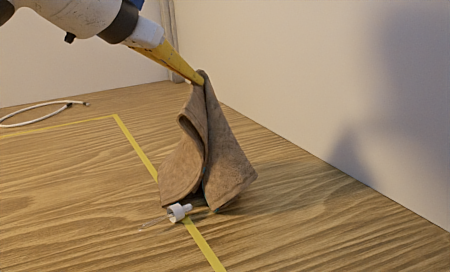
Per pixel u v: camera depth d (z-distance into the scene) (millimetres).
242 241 552
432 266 479
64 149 922
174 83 1441
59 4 388
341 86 671
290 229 569
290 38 777
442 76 494
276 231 567
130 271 511
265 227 578
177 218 596
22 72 1296
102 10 412
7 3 387
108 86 1421
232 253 529
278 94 866
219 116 602
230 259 518
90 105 1254
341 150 709
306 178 706
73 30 424
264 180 711
